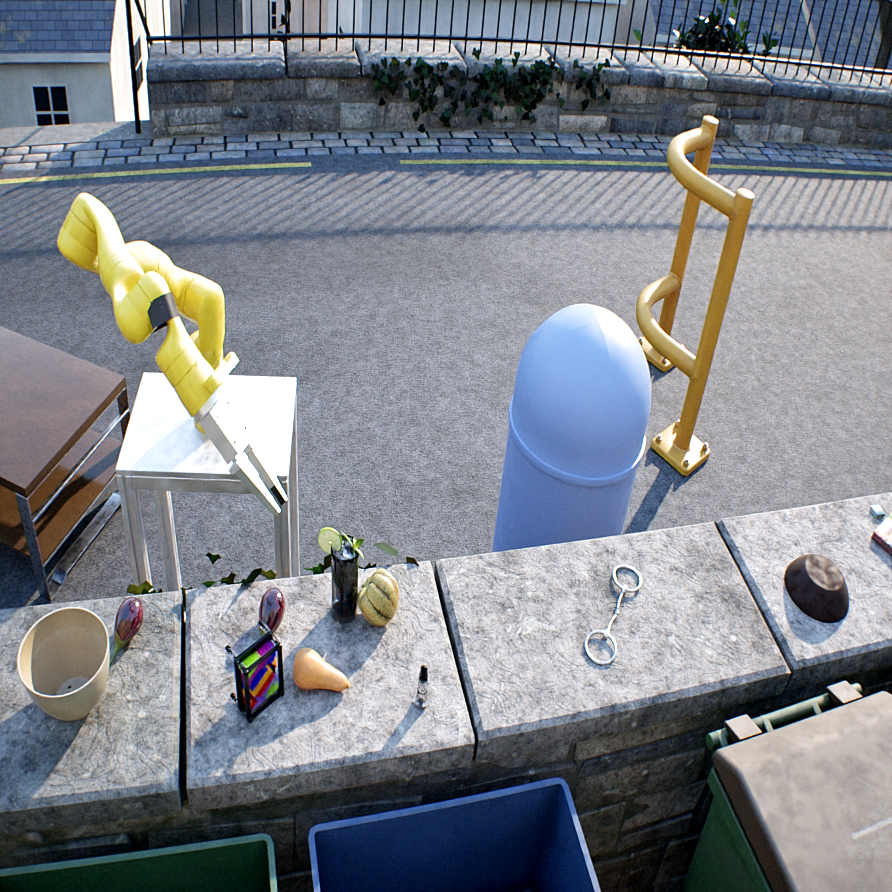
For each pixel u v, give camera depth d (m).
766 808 1.449
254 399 2.225
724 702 1.793
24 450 2.811
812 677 1.852
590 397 2.407
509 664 1.750
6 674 1.593
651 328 3.842
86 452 3.024
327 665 1.647
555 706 1.686
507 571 1.929
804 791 1.478
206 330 1.960
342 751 1.572
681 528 2.081
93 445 3.053
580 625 1.839
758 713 1.899
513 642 1.791
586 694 1.714
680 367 3.729
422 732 1.619
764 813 1.442
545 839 1.770
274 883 1.474
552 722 1.666
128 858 1.470
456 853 1.712
